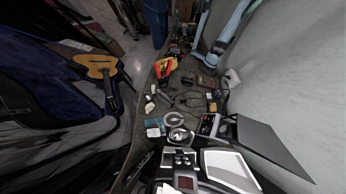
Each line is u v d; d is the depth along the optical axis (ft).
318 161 0.684
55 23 4.200
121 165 2.013
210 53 1.356
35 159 2.864
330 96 0.660
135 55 6.035
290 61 0.786
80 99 1.810
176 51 1.998
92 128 3.169
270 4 1.091
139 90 4.342
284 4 0.983
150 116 1.240
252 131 0.564
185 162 0.360
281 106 0.756
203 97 1.487
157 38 5.421
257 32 1.073
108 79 2.298
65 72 2.242
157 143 1.051
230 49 1.393
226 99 0.902
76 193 2.001
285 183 0.794
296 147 0.722
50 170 2.743
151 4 5.142
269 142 0.544
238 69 1.153
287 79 0.765
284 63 0.803
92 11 8.059
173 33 3.053
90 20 5.790
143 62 5.532
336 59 0.682
